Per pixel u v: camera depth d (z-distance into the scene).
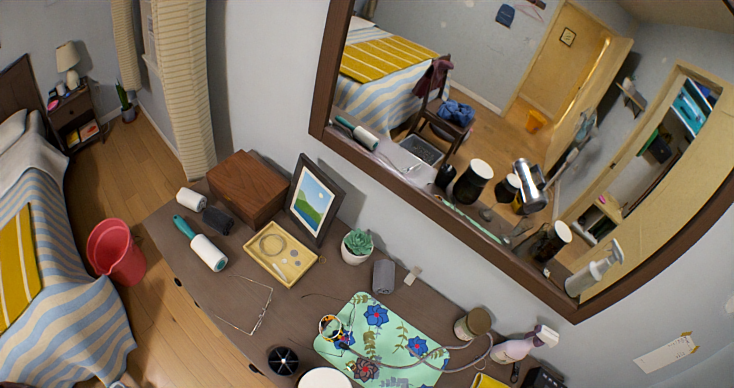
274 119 0.807
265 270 0.690
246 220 0.743
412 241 0.723
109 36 1.442
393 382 0.559
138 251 1.204
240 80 0.811
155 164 1.769
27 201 0.634
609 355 0.454
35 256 0.522
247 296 0.631
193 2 0.551
